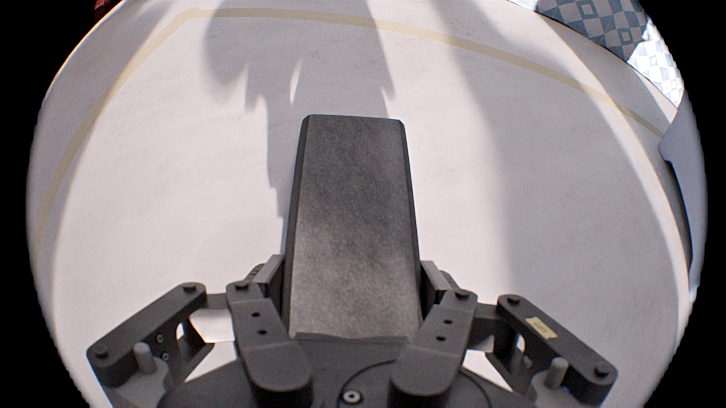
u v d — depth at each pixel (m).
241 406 0.050
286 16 0.310
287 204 0.189
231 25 0.294
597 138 0.270
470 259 0.184
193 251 0.166
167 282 0.154
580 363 0.061
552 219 0.207
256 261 0.169
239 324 0.071
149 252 0.161
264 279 0.114
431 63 0.285
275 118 0.224
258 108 0.228
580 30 0.450
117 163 0.189
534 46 0.354
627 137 0.288
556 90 0.301
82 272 0.144
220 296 0.104
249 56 0.263
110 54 0.267
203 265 0.163
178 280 0.156
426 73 0.274
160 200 0.179
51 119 0.207
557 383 0.062
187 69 0.249
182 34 0.284
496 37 0.344
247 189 0.191
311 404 0.053
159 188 0.184
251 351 0.057
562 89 0.306
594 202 0.223
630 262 0.197
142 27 0.299
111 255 0.155
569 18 0.441
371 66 0.270
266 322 0.074
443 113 0.248
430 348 0.067
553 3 0.426
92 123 0.207
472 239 0.192
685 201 0.229
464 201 0.205
